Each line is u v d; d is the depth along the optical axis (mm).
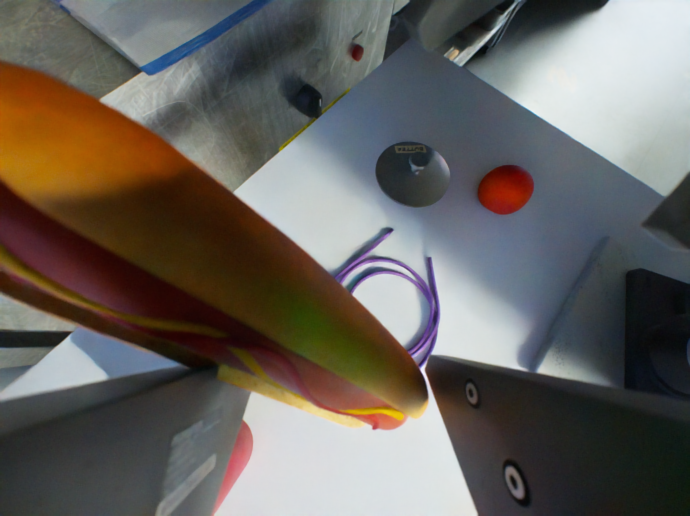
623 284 290
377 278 287
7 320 275
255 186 309
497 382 64
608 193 338
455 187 326
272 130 407
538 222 319
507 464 59
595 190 338
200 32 238
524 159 345
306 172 319
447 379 91
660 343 249
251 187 308
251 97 336
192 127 298
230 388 77
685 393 245
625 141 1454
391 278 288
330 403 82
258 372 62
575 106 1505
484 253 303
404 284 286
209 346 55
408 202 311
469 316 281
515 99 1491
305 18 323
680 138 1486
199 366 65
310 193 311
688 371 227
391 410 94
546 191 333
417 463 239
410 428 247
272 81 346
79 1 240
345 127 342
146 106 248
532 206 325
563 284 298
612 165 352
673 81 1618
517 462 56
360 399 85
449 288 288
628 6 1805
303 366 67
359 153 332
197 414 58
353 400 84
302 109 400
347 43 414
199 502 60
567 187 337
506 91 1505
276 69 338
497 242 308
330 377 74
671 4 1843
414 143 337
